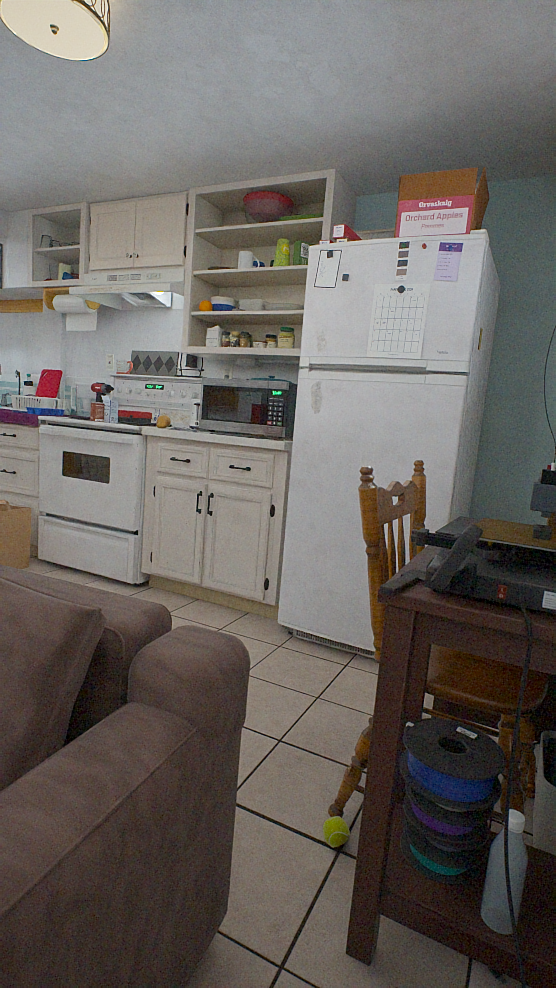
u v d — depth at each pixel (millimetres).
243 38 1726
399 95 1954
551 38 1616
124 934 670
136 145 2494
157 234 3049
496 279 2376
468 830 1046
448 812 1035
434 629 915
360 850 998
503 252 2565
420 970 1017
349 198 2756
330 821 1294
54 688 783
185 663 841
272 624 2654
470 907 990
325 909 1128
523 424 2601
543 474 1043
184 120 2244
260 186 2737
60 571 3201
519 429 2611
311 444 2307
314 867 1231
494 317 2511
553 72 1764
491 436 2670
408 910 989
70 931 573
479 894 1019
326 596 2337
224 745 878
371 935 1006
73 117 2293
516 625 826
